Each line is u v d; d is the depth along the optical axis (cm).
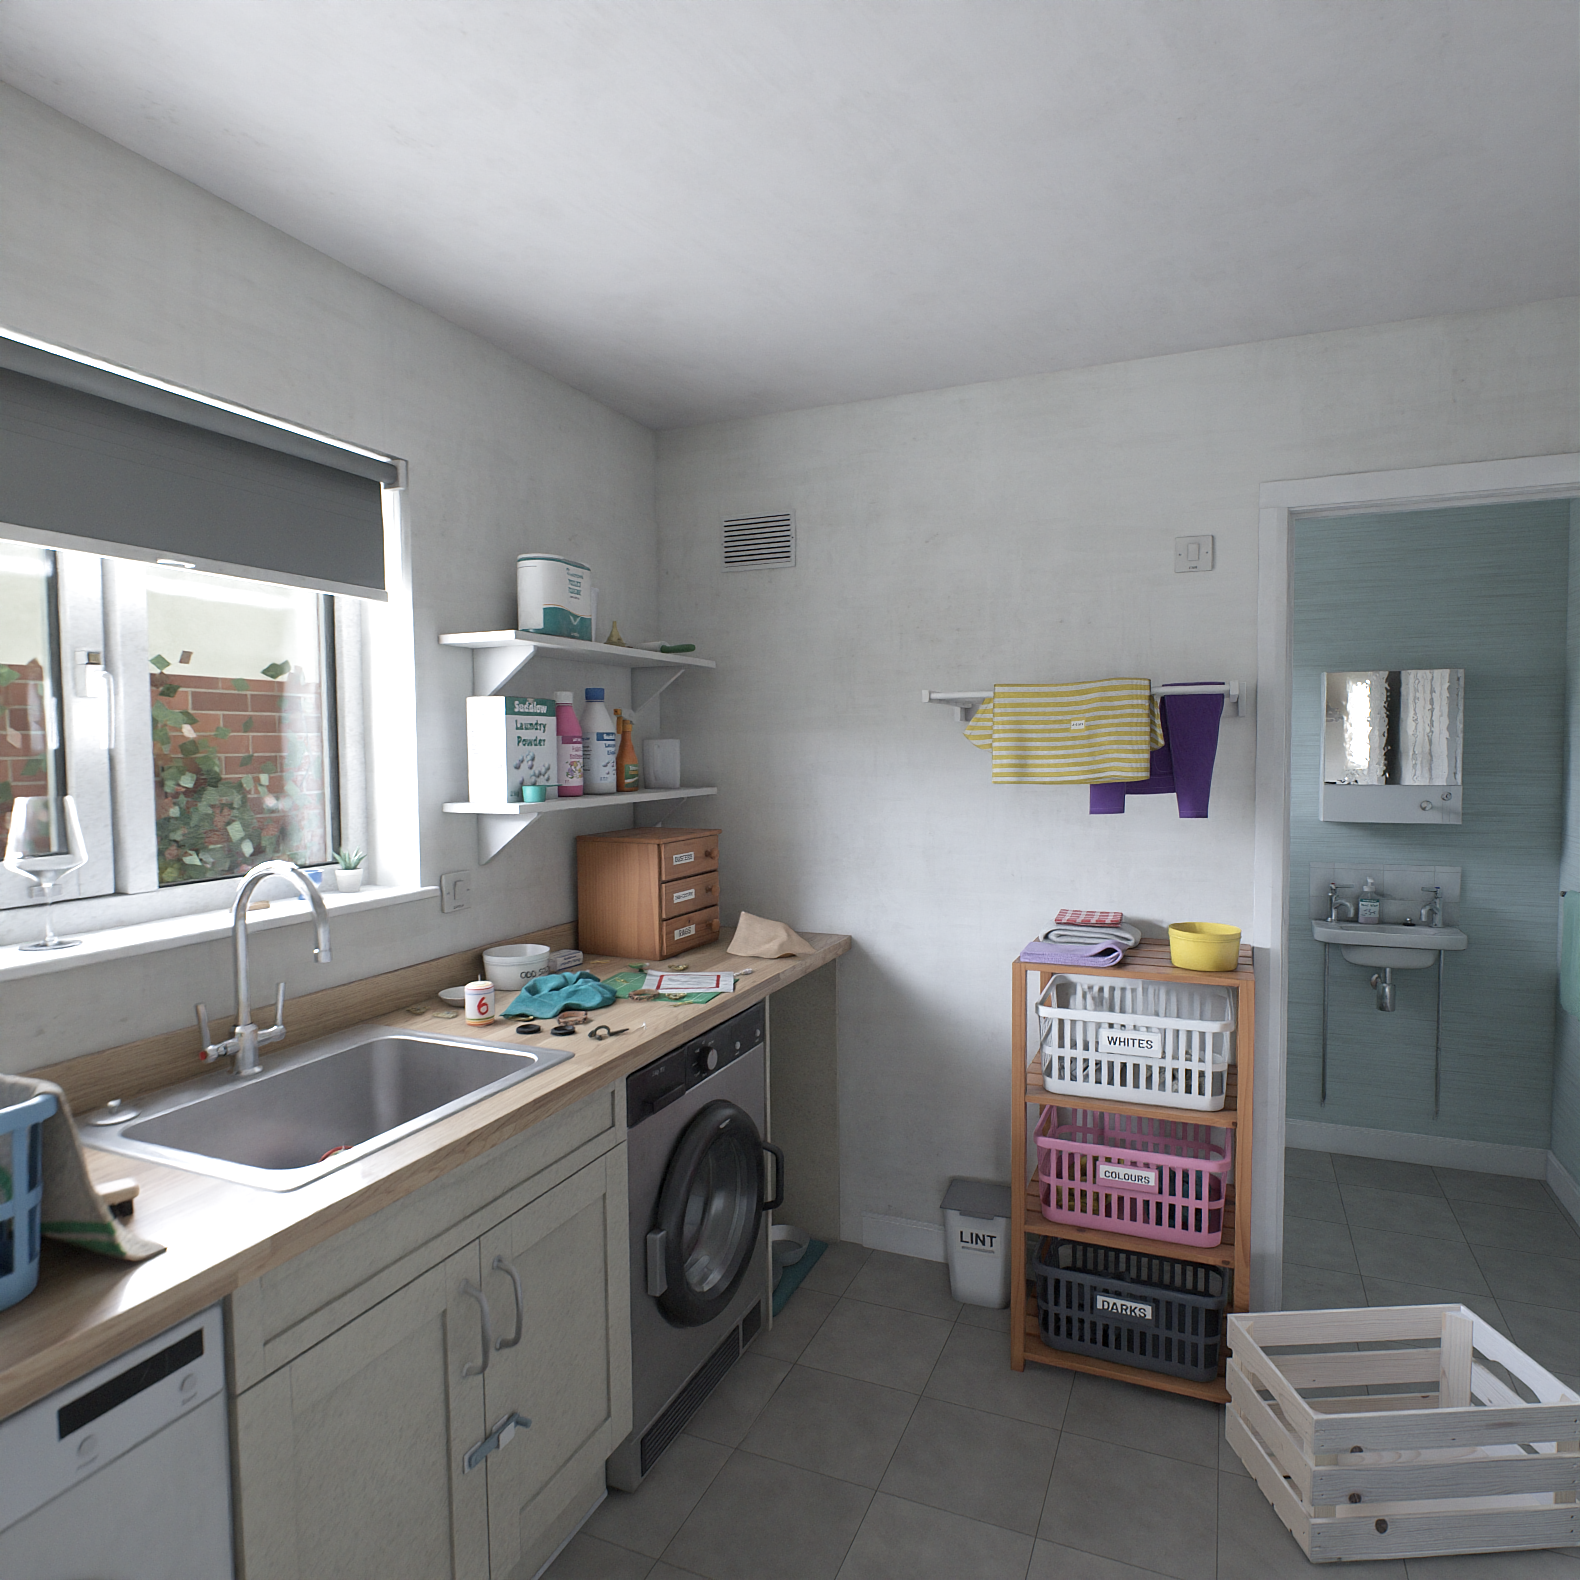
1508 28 131.1
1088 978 252.6
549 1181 163.3
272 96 143.2
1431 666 329.1
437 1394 141.2
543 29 130.5
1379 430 226.6
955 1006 272.6
